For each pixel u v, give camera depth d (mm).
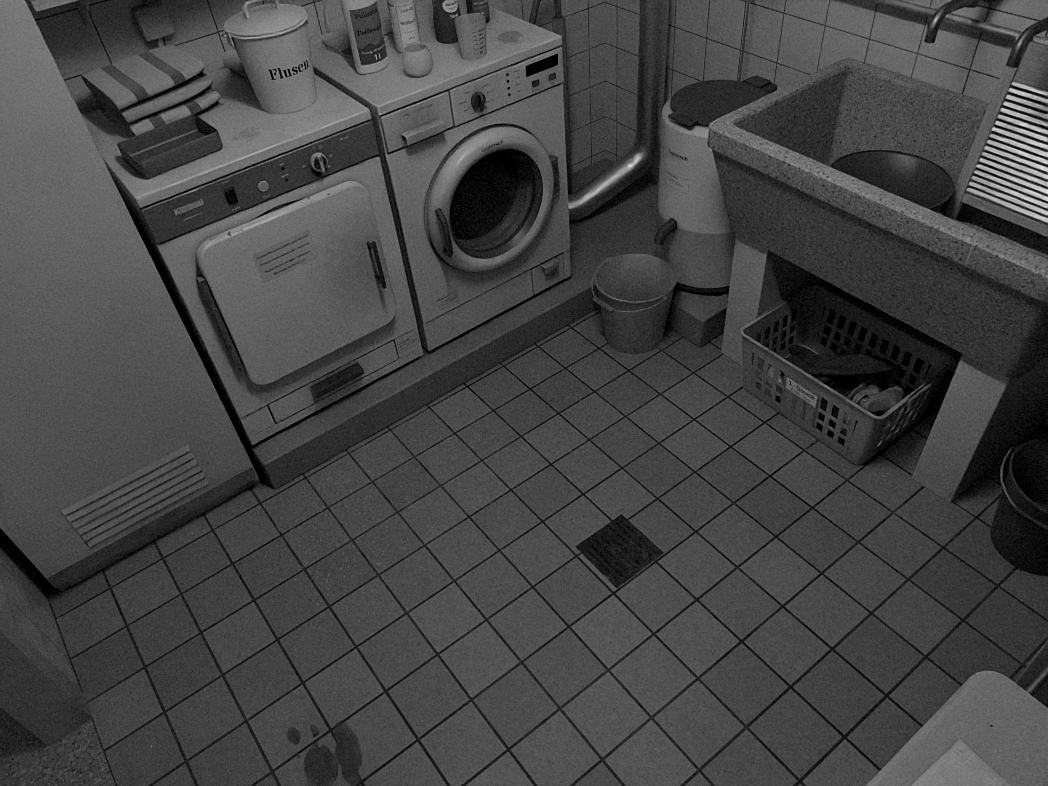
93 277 1785
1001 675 968
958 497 2210
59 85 1550
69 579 2177
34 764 1880
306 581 2181
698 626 1998
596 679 1921
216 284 1977
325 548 2254
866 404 2326
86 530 2123
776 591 2049
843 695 1847
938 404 2458
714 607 2031
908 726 1787
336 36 2336
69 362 1855
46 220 1664
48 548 2087
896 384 2382
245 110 2058
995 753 904
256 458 2407
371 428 2528
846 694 1849
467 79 2134
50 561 2111
